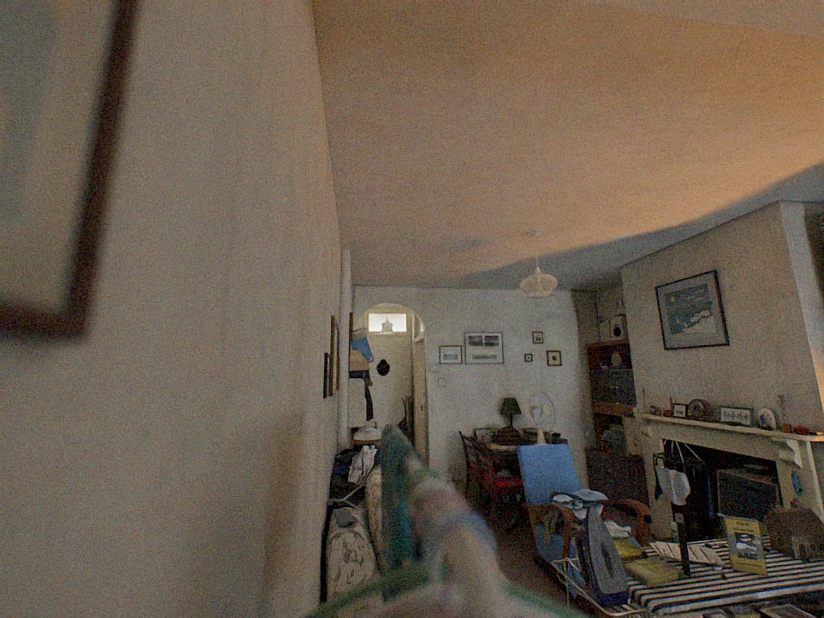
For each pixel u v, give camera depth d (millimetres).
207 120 367
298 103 911
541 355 4930
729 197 2500
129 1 217
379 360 6003
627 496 4019
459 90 1525
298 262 944
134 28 220
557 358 4944
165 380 293
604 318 4677
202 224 359
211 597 394
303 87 989
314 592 1438
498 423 4675
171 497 305
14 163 152
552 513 2915
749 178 2257
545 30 1264
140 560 262
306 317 1107
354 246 3335
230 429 447
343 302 3252
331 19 1214
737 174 2209
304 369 1079
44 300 167
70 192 181
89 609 212
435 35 1277
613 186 2330
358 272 4169
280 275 725
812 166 2134
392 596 433
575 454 4750
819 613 1211
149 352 270
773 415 2535
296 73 877
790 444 2377
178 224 311
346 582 1658
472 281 4647
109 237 225
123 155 237
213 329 390
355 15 1202
